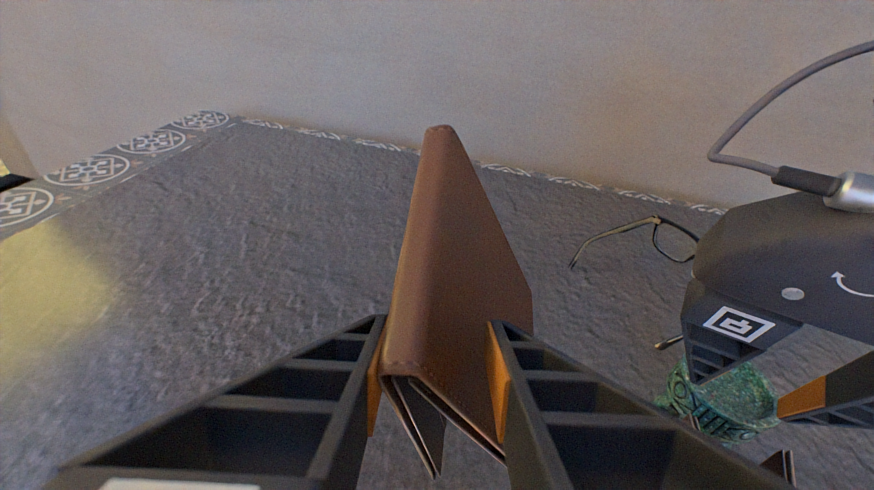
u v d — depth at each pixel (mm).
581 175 704
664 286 423
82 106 892
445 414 101
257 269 386
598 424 66
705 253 152
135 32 754
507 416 82
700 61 565
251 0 668
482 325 126
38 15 785
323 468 52
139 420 261
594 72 606
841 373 181
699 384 221
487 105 674
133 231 414
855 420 179
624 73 596
